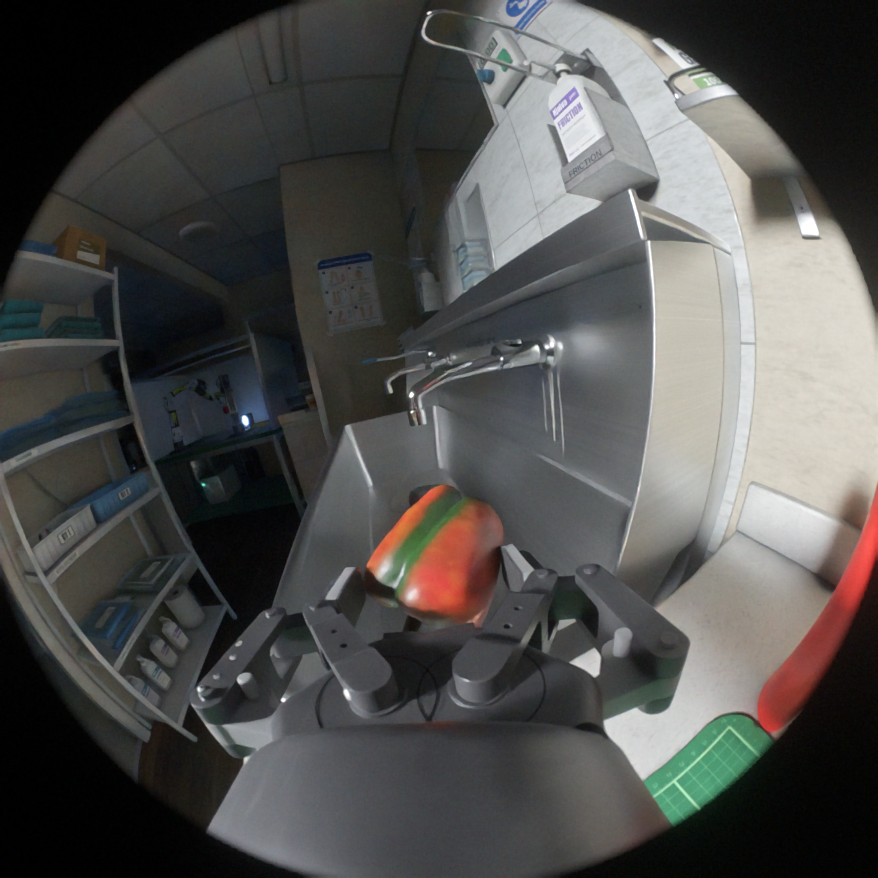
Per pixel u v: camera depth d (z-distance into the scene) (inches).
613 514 12.89
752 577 5.44
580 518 15.62
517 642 2.33
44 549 10.45
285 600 9.58
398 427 47.67
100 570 23.86
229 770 15.11
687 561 8.86
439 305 39.50
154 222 36.62
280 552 69.66
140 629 20.93
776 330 5.13
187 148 22.59
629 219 4.69
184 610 35.20
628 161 6.35
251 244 69.78
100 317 58.70
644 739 3.04
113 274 24.22
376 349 56.64
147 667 20.70
